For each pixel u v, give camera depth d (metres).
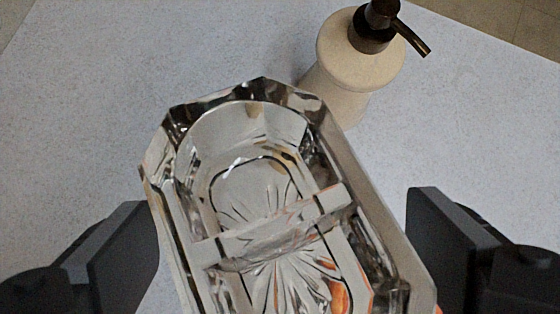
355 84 0.284
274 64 0.415
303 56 0.420
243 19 0.424
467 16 1.311
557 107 0.430
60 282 0.069
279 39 0.422
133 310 0.095
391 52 0.281
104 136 0.385
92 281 0.077
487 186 0.404
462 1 1.323
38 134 0.380
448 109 0.420
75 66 0.398
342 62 0.280
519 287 0.062
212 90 0.404
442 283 0.090
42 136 0.380
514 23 1.320
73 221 0.366
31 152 0.376
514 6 1.334
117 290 0.087
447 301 0.088
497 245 0.076
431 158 0.406
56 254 0.358
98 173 0.377
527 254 0.068
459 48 0.437
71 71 0.396
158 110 0.395
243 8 0.427
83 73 0.397
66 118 0.386
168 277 0.362
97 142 0.383
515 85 0.432
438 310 0.299
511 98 0.428
